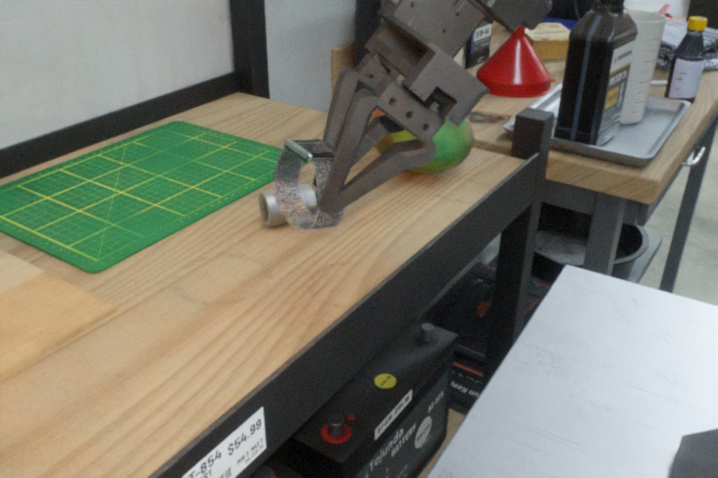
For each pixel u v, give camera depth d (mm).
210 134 851
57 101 786
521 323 929
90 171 751
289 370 462
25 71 744
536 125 777
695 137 1190
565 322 605
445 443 969
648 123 1170
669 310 623
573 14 1797
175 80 923
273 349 493
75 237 624
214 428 409
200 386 458
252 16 950
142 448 410
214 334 507
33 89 758
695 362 559
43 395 449
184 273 579
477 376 1534
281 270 585
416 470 904
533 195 815
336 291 558
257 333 509
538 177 810
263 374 469
